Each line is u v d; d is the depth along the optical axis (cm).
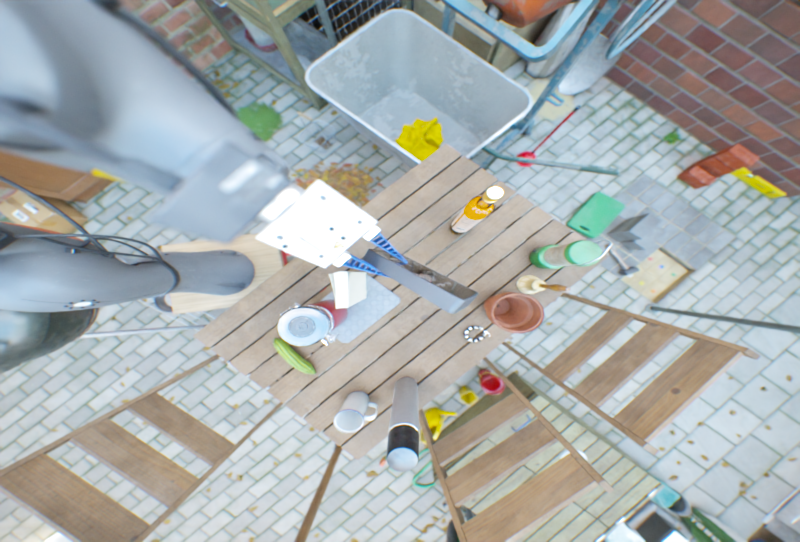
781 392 133.2
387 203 63.6
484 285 62.5
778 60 100.1
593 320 134.8
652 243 127.2
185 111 12.2
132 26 11.2
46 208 122.4
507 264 62.8
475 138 104.9
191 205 9.5
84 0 9.4
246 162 9.5
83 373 131.3
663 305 135.3
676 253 137.1
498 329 61.8
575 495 47.6
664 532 103.0
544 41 122.3
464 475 59.9
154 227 136.2
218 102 15.8
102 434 59.1
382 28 83.5
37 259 33.9
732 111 121.4
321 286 62.2
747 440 131.4
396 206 65.0
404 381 58.3
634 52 125.1
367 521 128.0
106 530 48.9
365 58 87.8
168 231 136.1
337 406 60.5
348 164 137.9
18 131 8.7
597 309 135.2
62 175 118.8
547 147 140.5
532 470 104.8
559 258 51.2
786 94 106.3
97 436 58.5
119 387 130.9
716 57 109.6
